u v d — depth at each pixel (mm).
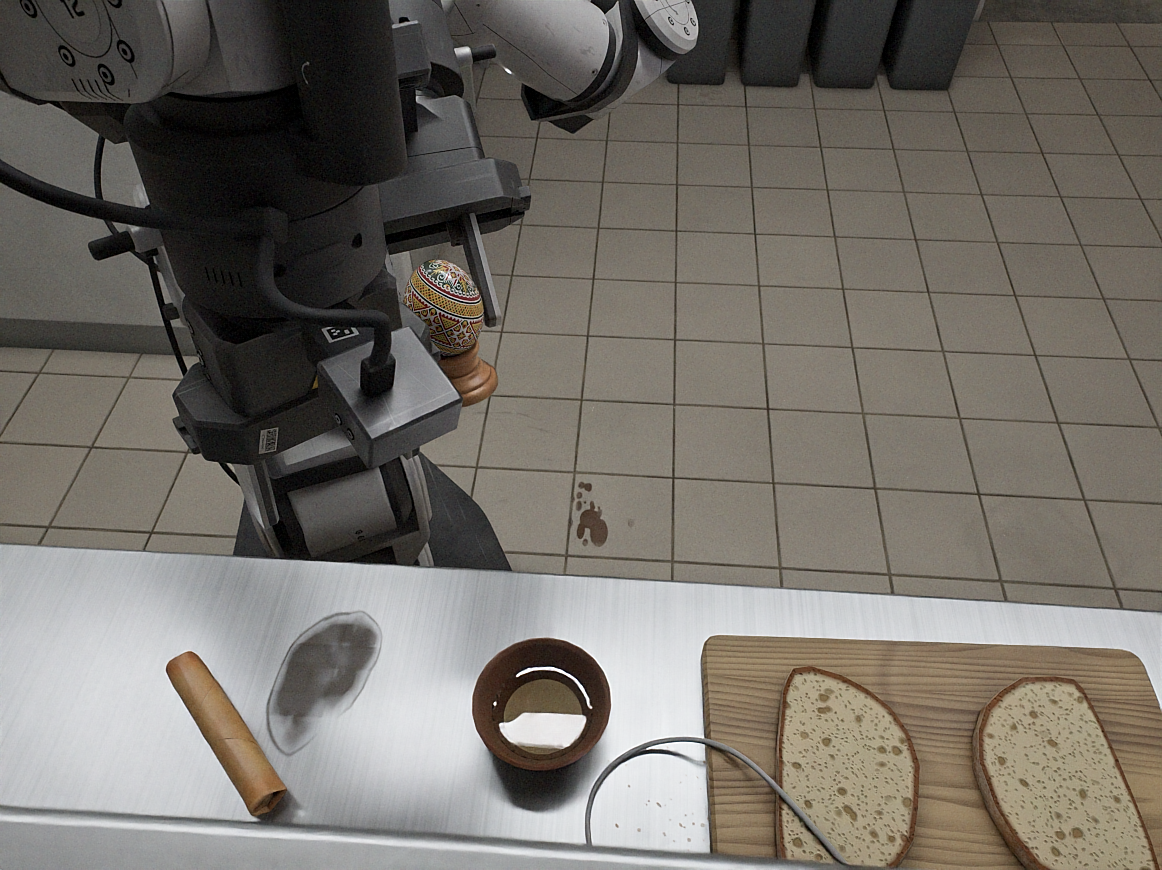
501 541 1813
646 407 2035
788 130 2725
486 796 608
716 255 2365
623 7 682
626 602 699
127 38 282
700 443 1968
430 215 515
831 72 2827
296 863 126
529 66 662
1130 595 1729
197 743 632
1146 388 2060
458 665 667
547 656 645
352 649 675
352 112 316
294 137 329
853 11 2681
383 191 508
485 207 525
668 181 2569
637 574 1763
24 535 1831
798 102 2821
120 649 677
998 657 647
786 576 1758
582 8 662
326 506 1055
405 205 509
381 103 319
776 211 2479
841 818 565
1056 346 2146
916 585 1744
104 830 130
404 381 365
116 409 2041
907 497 1875
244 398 404
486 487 1898
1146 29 3073
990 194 2520
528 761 595
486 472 1922
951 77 2820
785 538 1813
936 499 1871
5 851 128
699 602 698
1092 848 555
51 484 1911
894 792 575
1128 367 2101
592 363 2122
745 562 1778
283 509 1045
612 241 2404
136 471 1931
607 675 661
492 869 126
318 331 383
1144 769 597
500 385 2080
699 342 2164
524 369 2111
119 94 301
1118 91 2837
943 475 1909
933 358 2125
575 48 662
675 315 2226
